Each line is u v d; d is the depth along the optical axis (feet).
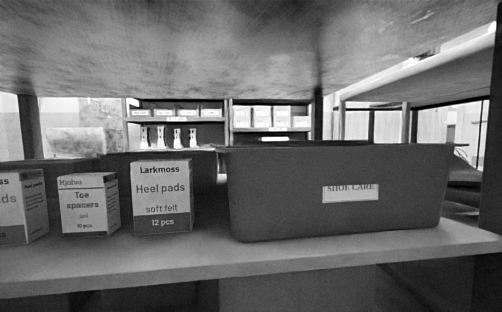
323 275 1.469
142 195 0.950
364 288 1.518
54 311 1.700
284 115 6.905
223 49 1.298
